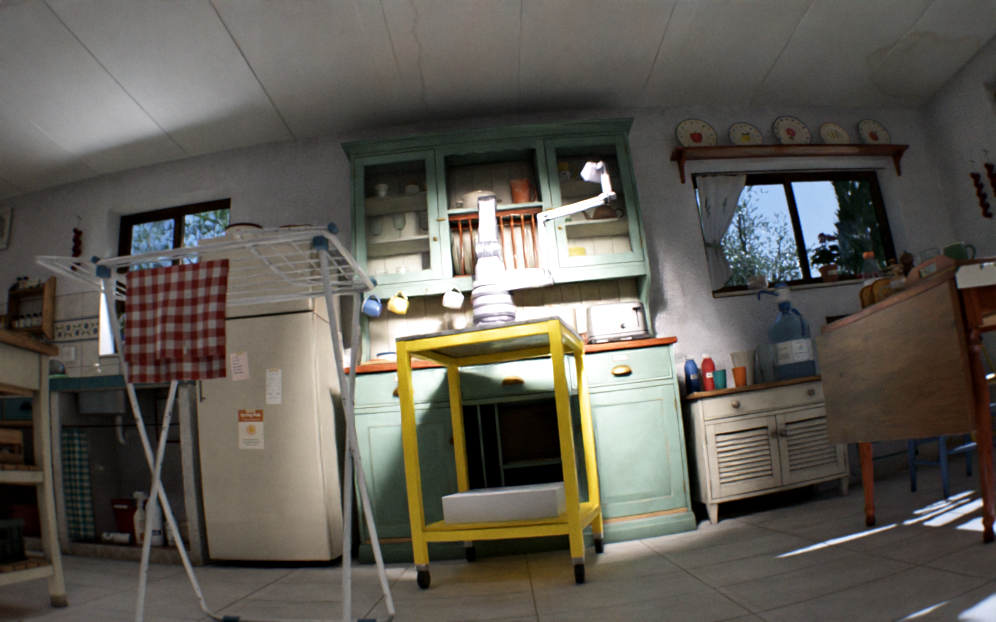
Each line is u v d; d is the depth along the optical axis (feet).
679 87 11.770
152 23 7.942
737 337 11.497
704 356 11.007
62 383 9.120
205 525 9.044
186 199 12.329
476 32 9.635
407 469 7.403
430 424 9.607
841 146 11.822
